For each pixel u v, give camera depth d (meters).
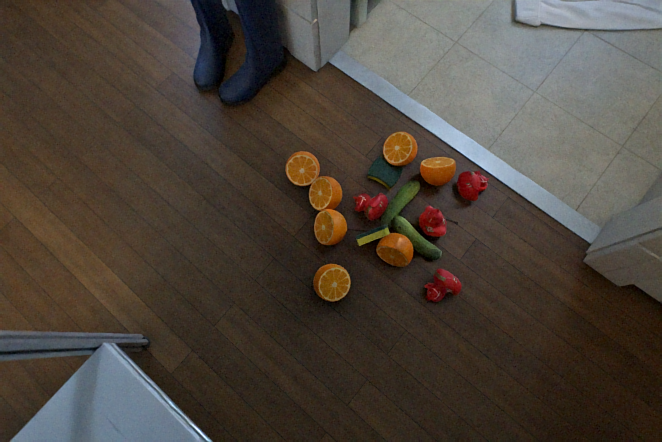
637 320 1.025
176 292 1.083
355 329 1.041
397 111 1.215
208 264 1.101
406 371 1.008
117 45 1.318
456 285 0.999
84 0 1.375
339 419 0.982
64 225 1.147
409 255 1.008
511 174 1.143
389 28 1.302
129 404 0.793
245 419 0.989
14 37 1.339
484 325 1.033
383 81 1.242
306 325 1.048
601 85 1.218
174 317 1.064
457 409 0.980
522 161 1.157
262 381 1.012
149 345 1.046
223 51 1.270
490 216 1.114
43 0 1.380
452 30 1.292
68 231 1.142
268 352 1.032
